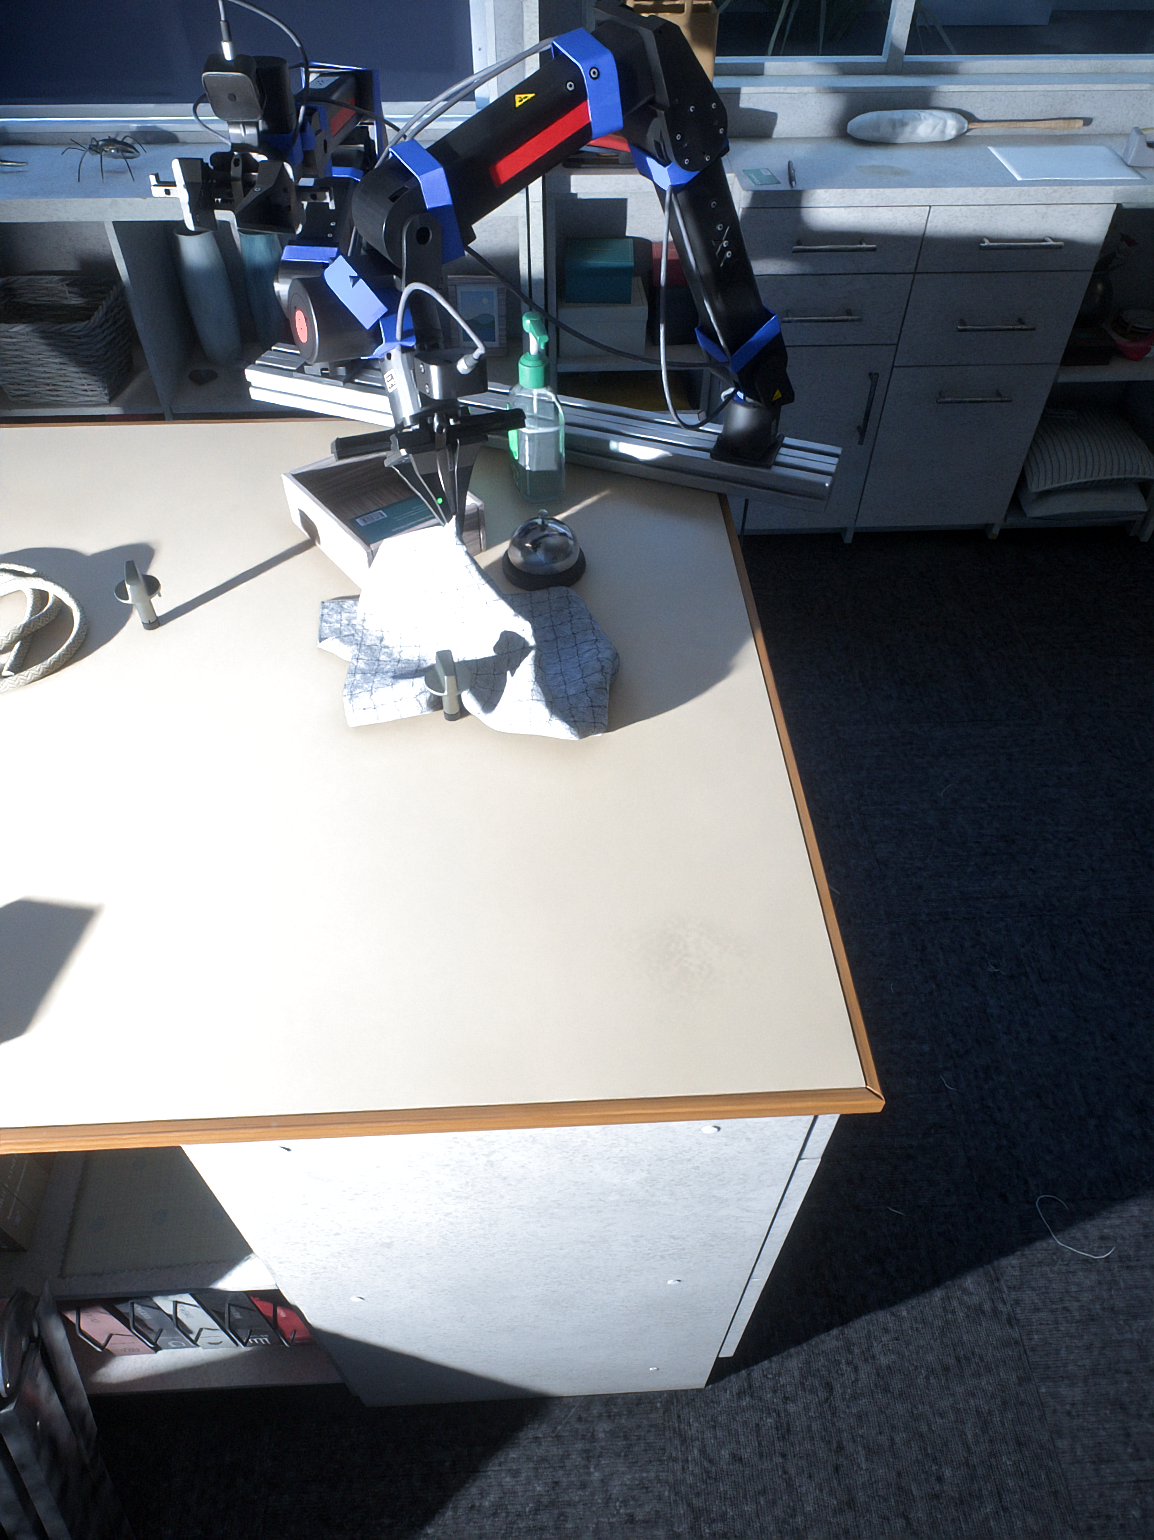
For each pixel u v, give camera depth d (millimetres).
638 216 2306
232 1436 1332
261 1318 1236
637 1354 1224
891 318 2201
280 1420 1344
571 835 848
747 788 883
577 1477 1305
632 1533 1267
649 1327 1139
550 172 2055
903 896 1909
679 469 1187
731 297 991
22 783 882
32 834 844
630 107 817
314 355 813
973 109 2191
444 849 837
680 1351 1224
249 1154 745
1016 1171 1568
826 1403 1361
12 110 2126
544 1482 1301
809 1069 711
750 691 964
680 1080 705
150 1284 1009
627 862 829
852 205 2028
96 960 765
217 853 833
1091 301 2349
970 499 2548
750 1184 839
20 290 2283
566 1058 715
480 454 1238
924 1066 1682
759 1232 927
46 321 2410
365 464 1147
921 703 2253
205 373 2331
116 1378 1299
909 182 2031
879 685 2291
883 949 1831
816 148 2161
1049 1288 1458
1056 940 1847
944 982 1787
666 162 862
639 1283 1020
